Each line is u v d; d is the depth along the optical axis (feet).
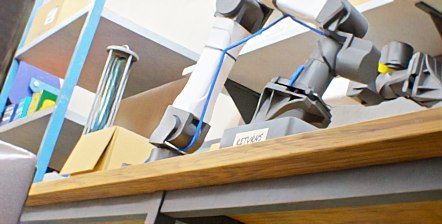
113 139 6.420
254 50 8.393
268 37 8.551
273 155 4.102
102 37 11.250
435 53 7.284
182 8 12.949
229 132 4.875
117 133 6.428
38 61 12.964
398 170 3.586
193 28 12.281
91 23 10.382
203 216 5.529
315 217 4.945
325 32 5.545
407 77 6.538
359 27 5.536
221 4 6.060
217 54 6.001
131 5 15.088
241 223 5.640
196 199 5.034
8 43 1.758
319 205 4.078
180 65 11.368
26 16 1.805
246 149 4.346
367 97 6.988
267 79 8.995
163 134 5.915
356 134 3.598
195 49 11.928
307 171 4.135
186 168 4.841
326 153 3.794
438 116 3.193
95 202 6.383
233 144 4.781
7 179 3.755
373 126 3.519
